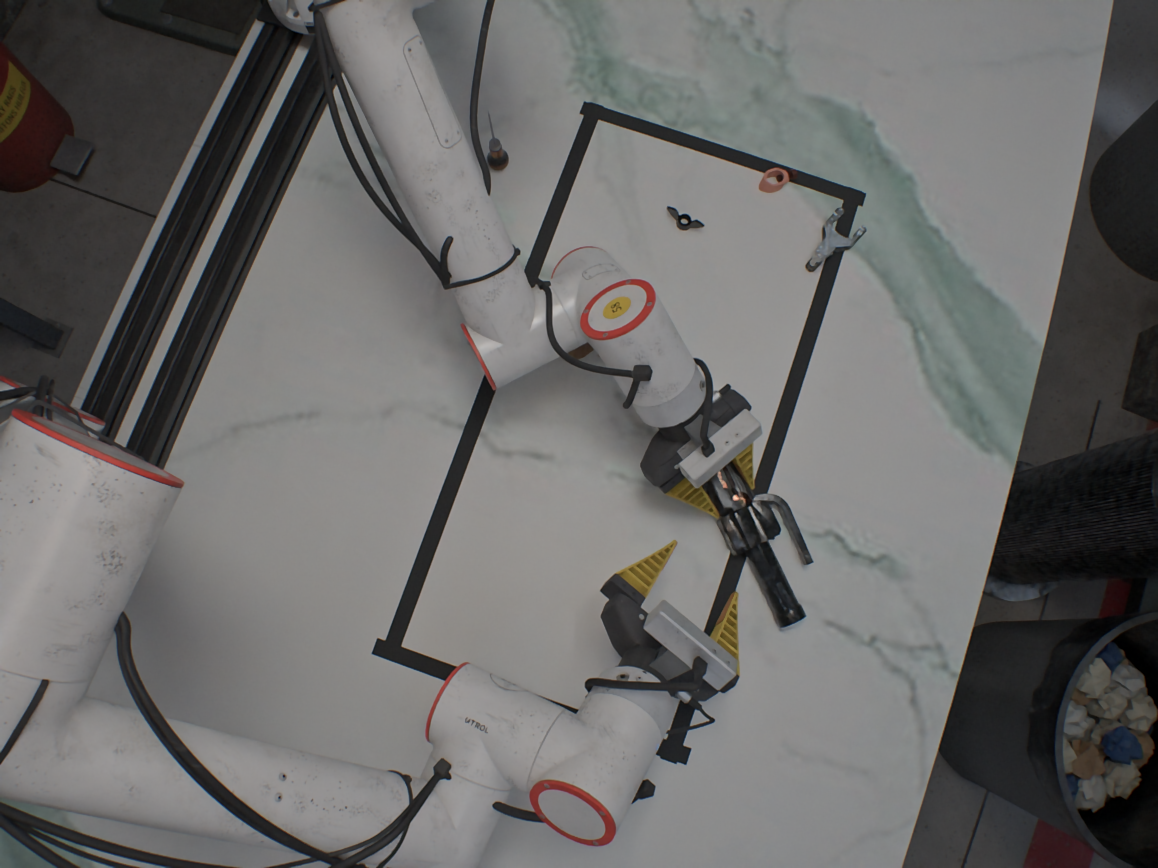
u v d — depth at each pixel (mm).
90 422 881
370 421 1090
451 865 715
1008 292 1113
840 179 1145
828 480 1070
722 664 762
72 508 497
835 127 1159
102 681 1034
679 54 1182
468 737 732
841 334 1105
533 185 1147
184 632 1044
